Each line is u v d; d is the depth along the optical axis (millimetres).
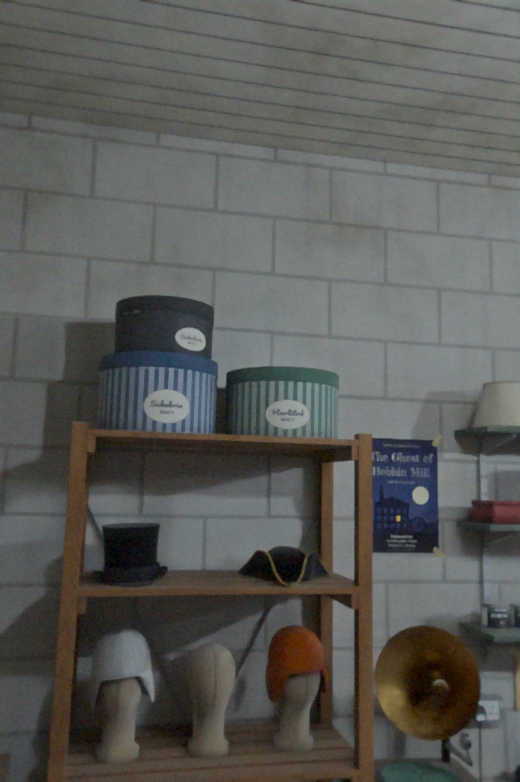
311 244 2612
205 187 2554
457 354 2678
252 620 2375
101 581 2036
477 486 2621
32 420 2313
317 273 2601
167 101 2333
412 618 2496
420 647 2243
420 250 2705
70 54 2098
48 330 2364
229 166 2585
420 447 2590
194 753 2041
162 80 2214
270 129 2496
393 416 2588
